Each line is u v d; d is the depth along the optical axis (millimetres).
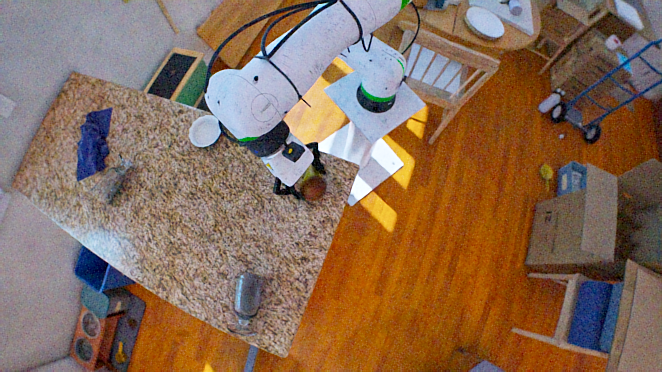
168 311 1481
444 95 1370
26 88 697
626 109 2010
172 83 1342
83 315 1245
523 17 1160
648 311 705
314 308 1527
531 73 2009
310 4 375
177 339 1440
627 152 1875
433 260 1609
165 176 767
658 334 679
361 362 1452
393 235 1641
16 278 827
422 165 1754
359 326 1507
